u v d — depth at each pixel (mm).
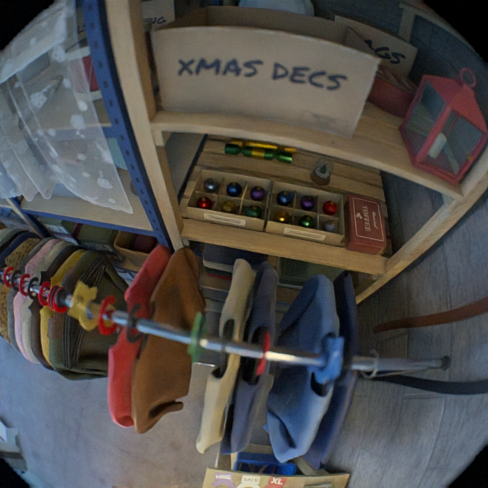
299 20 472
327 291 624
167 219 804
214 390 477
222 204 883
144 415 500
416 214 794
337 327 540
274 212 934
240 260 700
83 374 861
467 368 380
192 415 1533
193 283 838
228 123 472
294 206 900
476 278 436
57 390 1495
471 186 401
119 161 753
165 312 568
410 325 649
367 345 1001
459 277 511
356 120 428
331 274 1228
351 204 871
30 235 969
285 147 1046
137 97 412
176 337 431
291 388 741
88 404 1487
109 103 425
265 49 340
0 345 1565
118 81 395
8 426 1166
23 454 1046
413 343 669
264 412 1560
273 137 463
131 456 1334
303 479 672
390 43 528
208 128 470
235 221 875
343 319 611
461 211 470
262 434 1483
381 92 512
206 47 350
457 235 542
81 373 857
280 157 1023
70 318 704
